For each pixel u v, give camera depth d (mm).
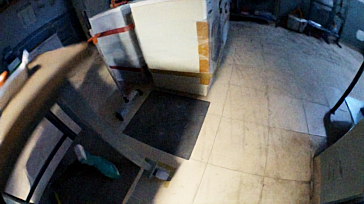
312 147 710
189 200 662
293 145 772
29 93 113
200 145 915
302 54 1595
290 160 704
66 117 1259
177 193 700
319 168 537
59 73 154
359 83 978
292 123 896
